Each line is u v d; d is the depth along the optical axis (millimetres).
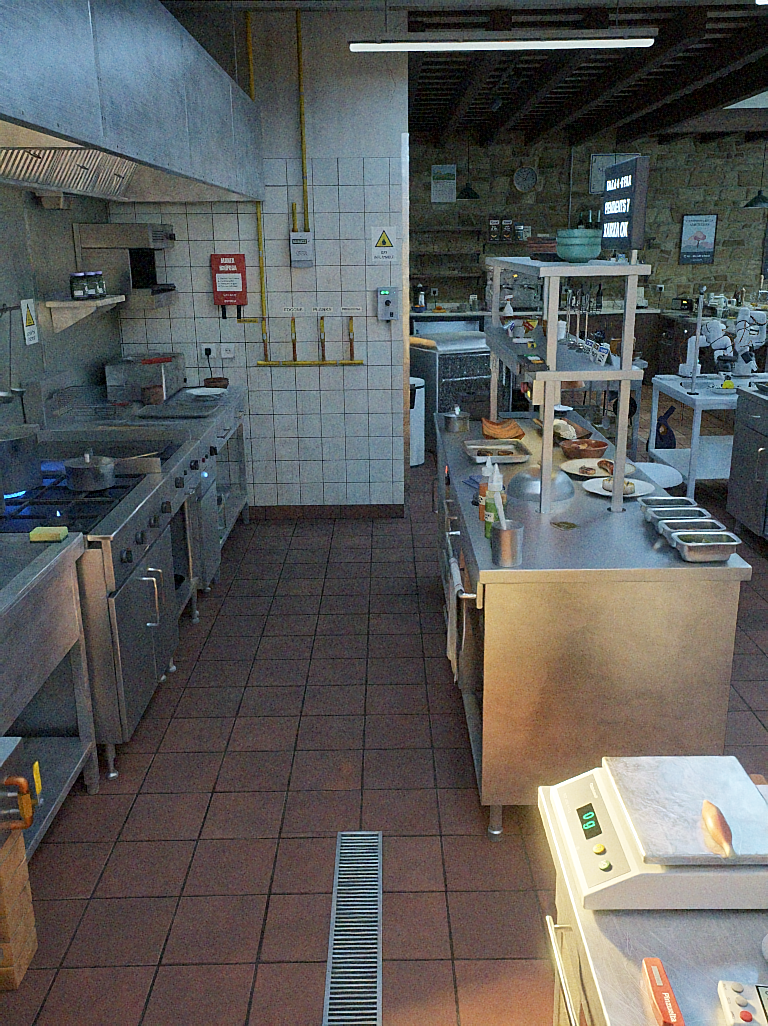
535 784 2728
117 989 2282
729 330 9037
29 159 3914
